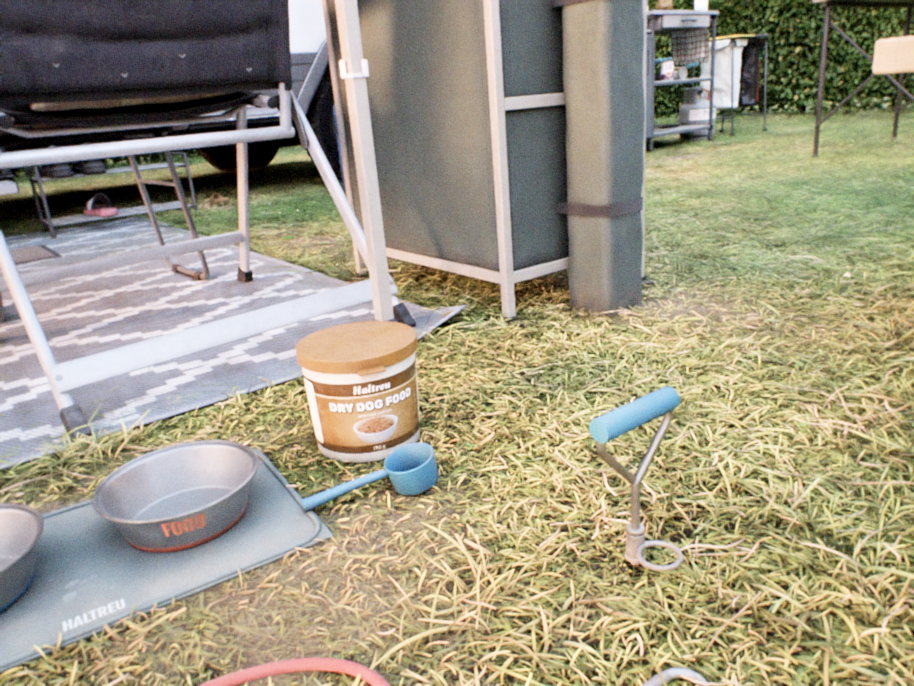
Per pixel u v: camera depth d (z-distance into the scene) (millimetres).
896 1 3350
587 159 1253
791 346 1110
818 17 5588
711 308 1318
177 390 1121
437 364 1155
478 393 1022
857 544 637
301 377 1133
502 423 931
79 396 1131
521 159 1270
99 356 1021
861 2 3214
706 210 2303
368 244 1197
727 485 726
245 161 1646
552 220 1345
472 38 1211
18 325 1581
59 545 731
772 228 1884
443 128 1342
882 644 518
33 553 665
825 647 528
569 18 1203
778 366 1039
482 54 1202
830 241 1663
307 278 1802
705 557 638
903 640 521
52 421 1044
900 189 2349
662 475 777
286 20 1292
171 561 689
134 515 768
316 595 630
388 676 535
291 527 729
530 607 581
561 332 1261
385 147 1522
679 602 586
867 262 1533
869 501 697
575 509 725
